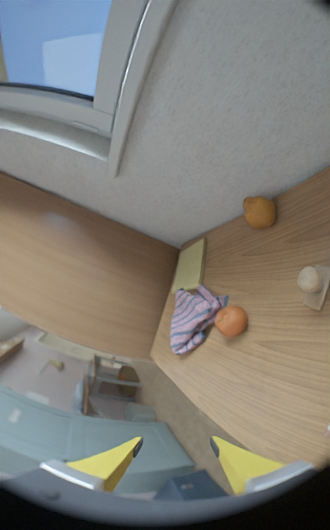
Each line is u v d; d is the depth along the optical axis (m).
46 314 0.499
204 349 0.304
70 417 0.732
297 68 0.080
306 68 0.072
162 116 0.239
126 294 0.626
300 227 0.208
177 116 0.231
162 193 0.448
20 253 0.529
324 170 0.169
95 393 1.609
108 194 0.539
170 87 0.185
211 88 0.167
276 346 0.163
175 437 0.768
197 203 0.437
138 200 0.519
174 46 0.122
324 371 0.076
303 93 0.104
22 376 1.268
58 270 0.567
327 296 0.124
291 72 0.090
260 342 0.194
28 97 0.277
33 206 0.599
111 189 0.505
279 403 0.098
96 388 1.648
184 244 0.680
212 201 0.407
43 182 0.588
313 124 0.132
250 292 0.270
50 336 3.332
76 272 0.589
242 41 0.086
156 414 1.195
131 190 0.480
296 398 0.084
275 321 0.189
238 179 0.309
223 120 0.208
